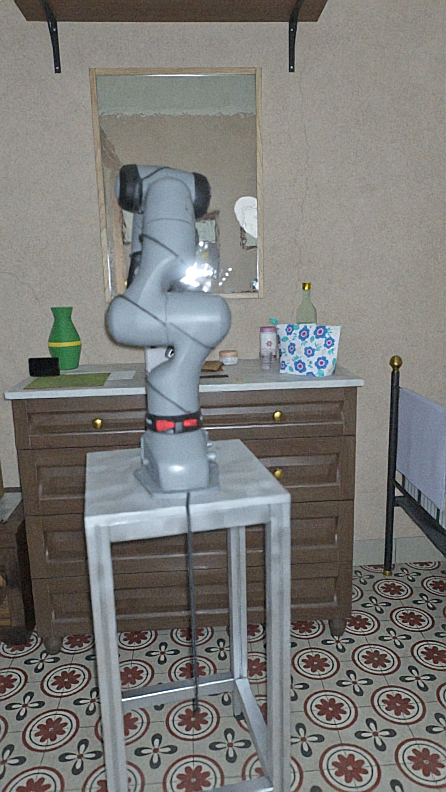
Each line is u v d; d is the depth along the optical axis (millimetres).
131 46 1960
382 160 2095
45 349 2158
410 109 2064
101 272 2112
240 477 1197
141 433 1728
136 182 1204
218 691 1572
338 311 2203
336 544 1855
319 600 1897
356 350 2240
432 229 2160
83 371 1992
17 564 1899
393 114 2064
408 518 2410
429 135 2088
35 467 1728
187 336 1127
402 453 2108
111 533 1033
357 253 2161
